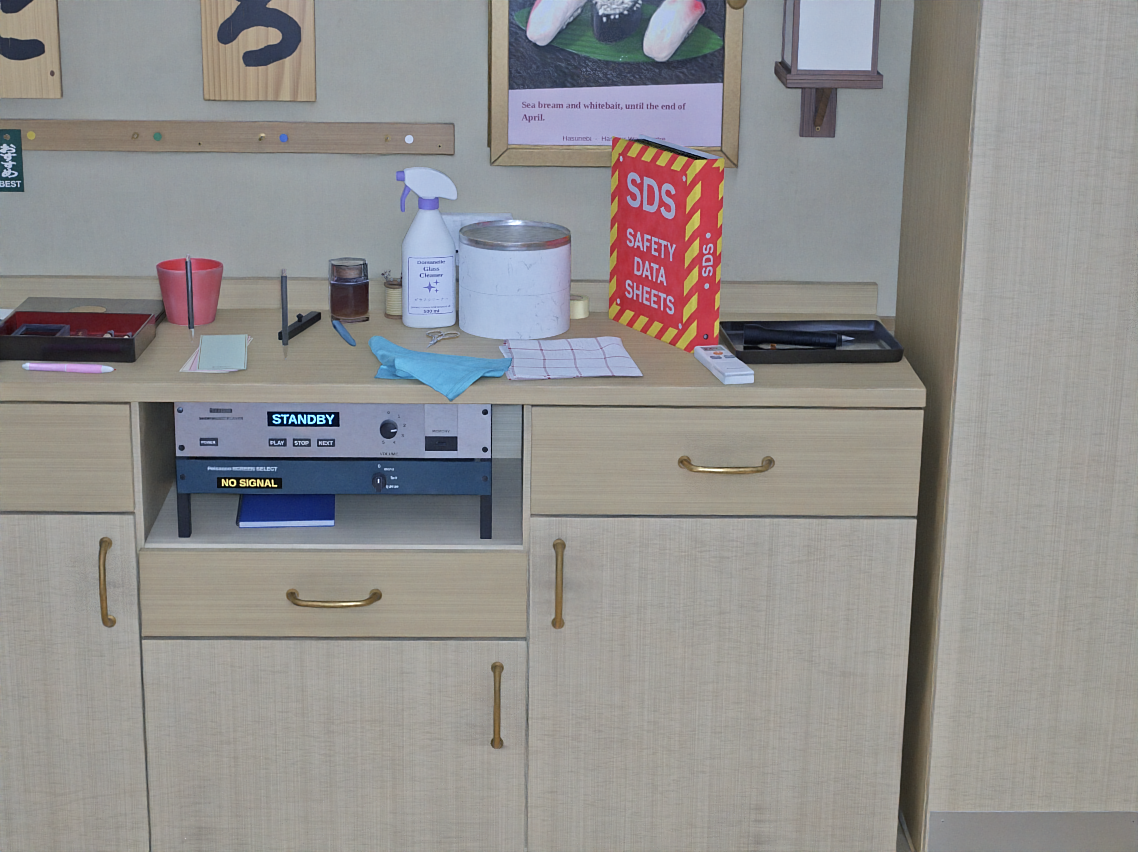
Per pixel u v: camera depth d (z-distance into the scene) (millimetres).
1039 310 3223
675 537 3365
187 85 3640
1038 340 3237
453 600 3386
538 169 3696
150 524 3421
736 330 3592
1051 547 3332
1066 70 3122
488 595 3385
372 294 3724
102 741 3440
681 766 3478
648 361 3432
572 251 3738
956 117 3256
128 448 3301
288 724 3439
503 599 3388
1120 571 3347
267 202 3700
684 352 3488
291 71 3602
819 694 3448
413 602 3385
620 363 3403
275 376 3318
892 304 3780
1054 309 3224
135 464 3329
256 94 3611
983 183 3166
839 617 3411
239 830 3491
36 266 3722
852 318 3719
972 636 3372
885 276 3765
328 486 3370
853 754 3479
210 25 3577
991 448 3284
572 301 3680
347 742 3451
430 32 3624
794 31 3474
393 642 3404
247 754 3453
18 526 3333
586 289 3731
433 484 3373
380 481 3342
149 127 3642
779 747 3473
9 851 3491
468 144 3680
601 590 3387
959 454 3285
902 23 3640
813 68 3496
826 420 3317
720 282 3743
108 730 3435
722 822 3508
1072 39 3109
